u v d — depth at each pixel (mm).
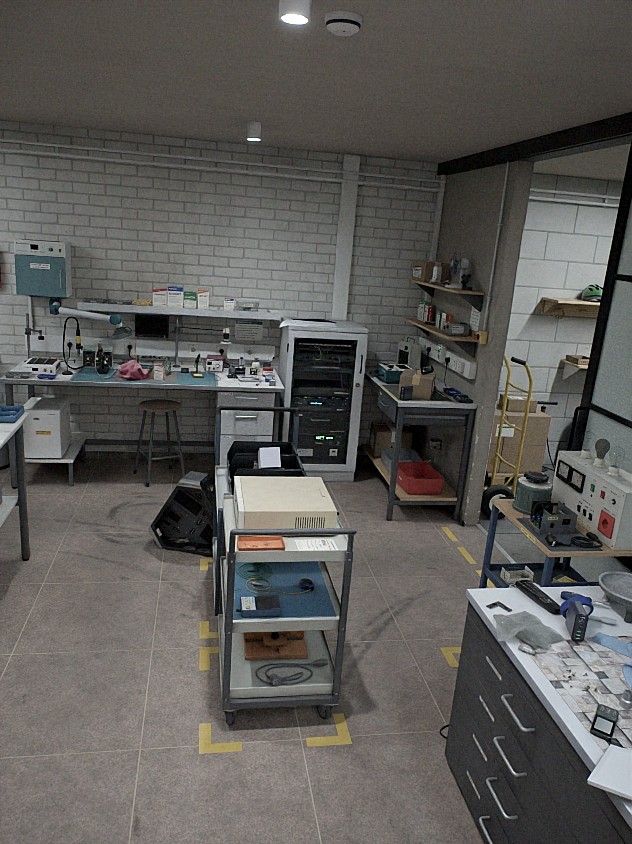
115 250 4832
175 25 2047
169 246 4883
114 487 4717
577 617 1971
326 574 2806
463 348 4387
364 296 5233
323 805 2215
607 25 1758
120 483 4797
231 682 2527
